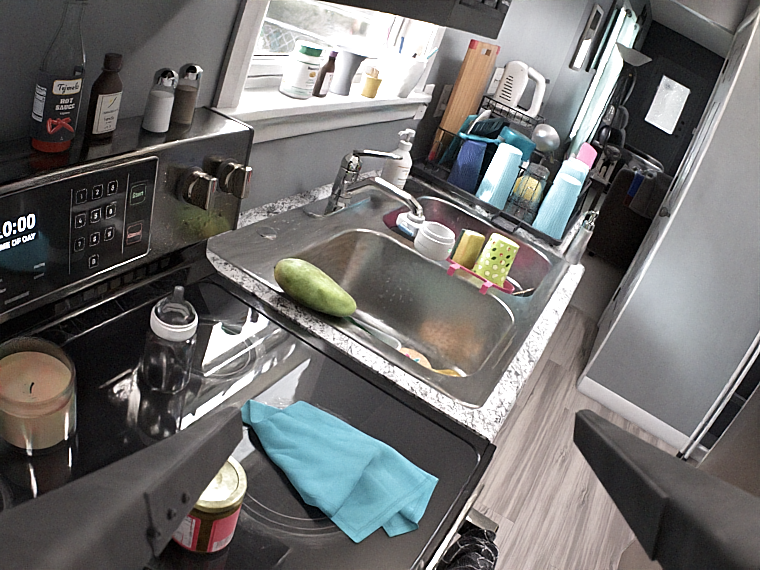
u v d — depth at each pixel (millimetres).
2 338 636
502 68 2253
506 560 1800
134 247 730
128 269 742
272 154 1186
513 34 2165
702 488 98
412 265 1309
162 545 108
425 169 1781
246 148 862
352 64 1240
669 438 2684
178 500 119
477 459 799
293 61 1102
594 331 3493
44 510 88
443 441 810
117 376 702
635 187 4223
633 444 131
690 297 2454
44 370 595
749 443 1291
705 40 7273
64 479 545
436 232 1243
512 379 1001
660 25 8262
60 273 626
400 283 1334
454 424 847
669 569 92
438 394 900
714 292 2390
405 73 1427
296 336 905
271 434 696
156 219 751
